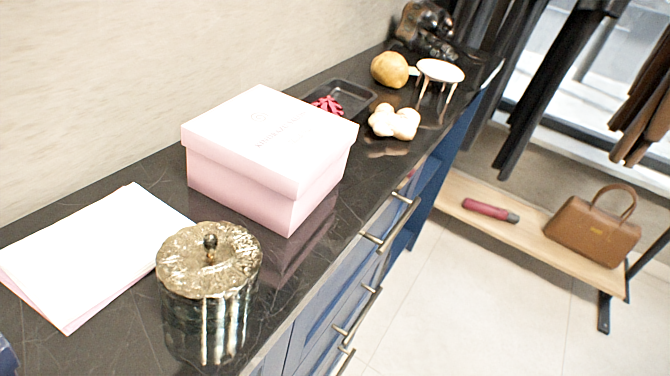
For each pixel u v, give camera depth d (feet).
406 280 5.538
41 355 1.158
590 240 5.418
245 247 1.337
